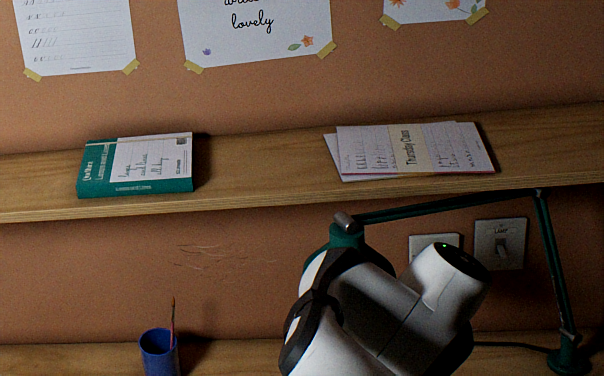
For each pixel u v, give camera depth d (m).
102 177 1.228
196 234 1.432
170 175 1.192
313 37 1.223
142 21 1.265
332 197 1.117
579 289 1.335
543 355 1.330
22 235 1.510
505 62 1.183
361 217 1.067
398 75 1.225
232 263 1.446
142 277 1.501
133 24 1.271
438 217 1.323
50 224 1.485
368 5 1.184
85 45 1.303
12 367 1.579
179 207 1.174
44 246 1.512
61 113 1.371
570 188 1.255
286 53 1.243
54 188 1.280
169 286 1.498
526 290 1.355
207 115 1.319
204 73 1.286
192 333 1.541
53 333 1.611
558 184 1.043
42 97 1.364
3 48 1.335
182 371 1.475
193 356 1.504
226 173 1.213
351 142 1.207
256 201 1.144
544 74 1.180
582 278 1.324
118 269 1.503
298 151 1.228
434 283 0.826
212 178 1.208
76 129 1.380
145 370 1.446
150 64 1.297
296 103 1.279
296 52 1.239
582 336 1.348
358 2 1.185
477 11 1.156
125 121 1.354
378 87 1.240
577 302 1.347
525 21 1.150
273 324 1.493
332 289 0.795
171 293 1.505
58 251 1.511
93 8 1.271
